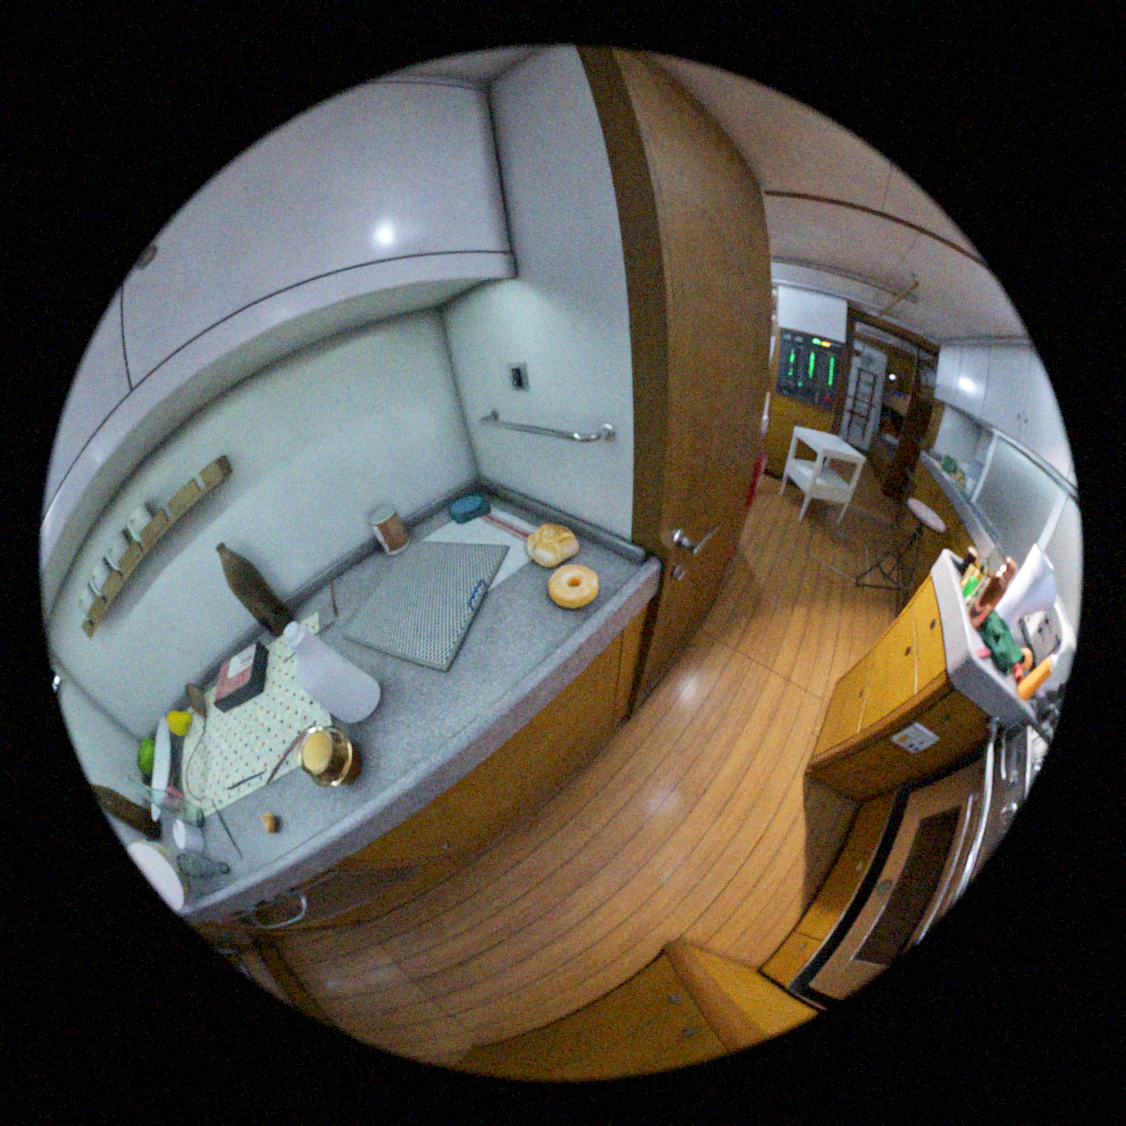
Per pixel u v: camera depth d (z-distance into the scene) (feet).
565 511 2.232
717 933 1.198
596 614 1.538
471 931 1.556
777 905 1.213
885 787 1.392
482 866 2.359
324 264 0.530
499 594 1.820
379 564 2.212
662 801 2.872
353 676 1.144
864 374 8.259
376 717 1.232
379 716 1.238
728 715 3.581
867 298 2.386
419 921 1.553
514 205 0.812
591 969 1.092
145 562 0.653
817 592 4.864
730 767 3.002
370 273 0.703
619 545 1.911
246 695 1.165
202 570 1.162
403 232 0.657
